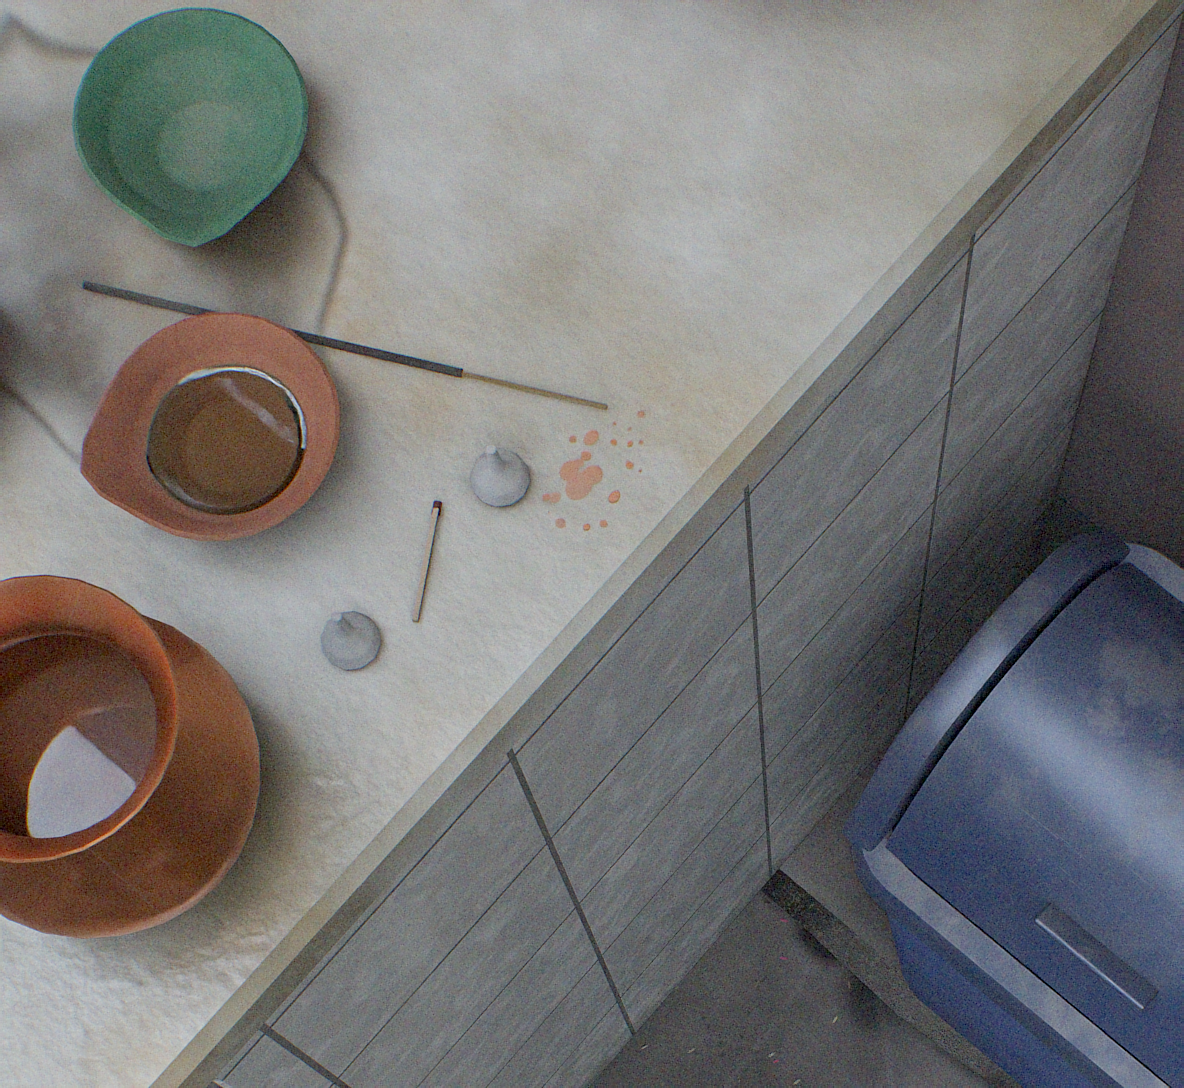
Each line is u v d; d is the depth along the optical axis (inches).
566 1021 59.82
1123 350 56.02
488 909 46.07
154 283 35.99
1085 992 52.98
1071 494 65.20
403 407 35.53
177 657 31.88
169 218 35.22
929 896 54.11
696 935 66.66
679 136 36.37
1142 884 51.00
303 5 36.90
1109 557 53.76
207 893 32.98
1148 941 51.31
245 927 33.96
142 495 34.41
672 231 36.05
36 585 30.46
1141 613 52.73
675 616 42.86
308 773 34.41
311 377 34.63
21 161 36.38
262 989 33.99
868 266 35.89
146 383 34.77
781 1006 69.63
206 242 36.07
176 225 35.10
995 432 54.23
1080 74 36.65
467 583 34.96
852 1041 69.40
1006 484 59.31
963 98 36.43
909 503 51.99
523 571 34.99
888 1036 69.42
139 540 35.16
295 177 36.31
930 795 52.55
